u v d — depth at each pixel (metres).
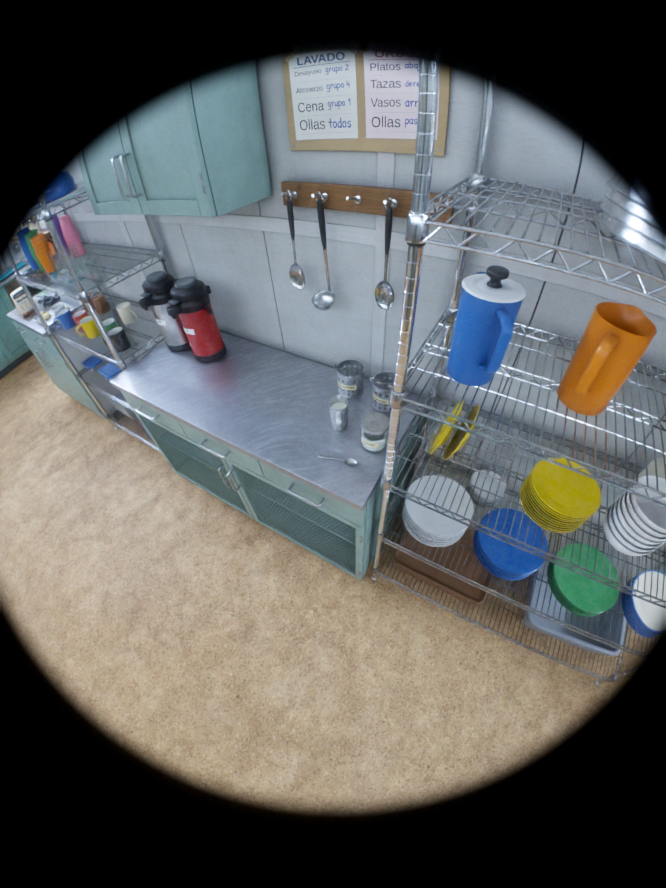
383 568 1.713
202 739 1.221
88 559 1.774
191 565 1.754
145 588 1.669
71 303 2.066
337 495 1.011
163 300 1.366
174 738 1.215
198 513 1.966
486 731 1.206
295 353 1.511
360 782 1.112
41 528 1.905
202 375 1.429
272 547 1.812
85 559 1.774
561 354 0.914
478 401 1.181
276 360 1.477
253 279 1.331
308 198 0.948
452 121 0.667
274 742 1.223
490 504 1.276
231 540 1.846
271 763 1.167
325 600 1.618
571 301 0.807
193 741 1.213
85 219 1.608
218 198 0.852
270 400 1.303
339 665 1.423
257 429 1.202
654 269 0.644
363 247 1.009
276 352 1.518
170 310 1.261
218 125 0.748
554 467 0.879
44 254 1.364
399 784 1.096
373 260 1.022
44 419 2.589
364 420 1.065
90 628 1.520
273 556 1.778
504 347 0.588
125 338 1.505
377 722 1.265
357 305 1.168
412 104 0.671
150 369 1.480
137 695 1.327
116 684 1.351
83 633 1.501
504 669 1.365
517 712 1.241
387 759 1.168
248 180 0.911
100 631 1.514
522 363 0.999
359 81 0.679
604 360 0.522
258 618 1.569
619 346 0.529
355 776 1.129
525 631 1.464
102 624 1.538
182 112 0.670
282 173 0.961
